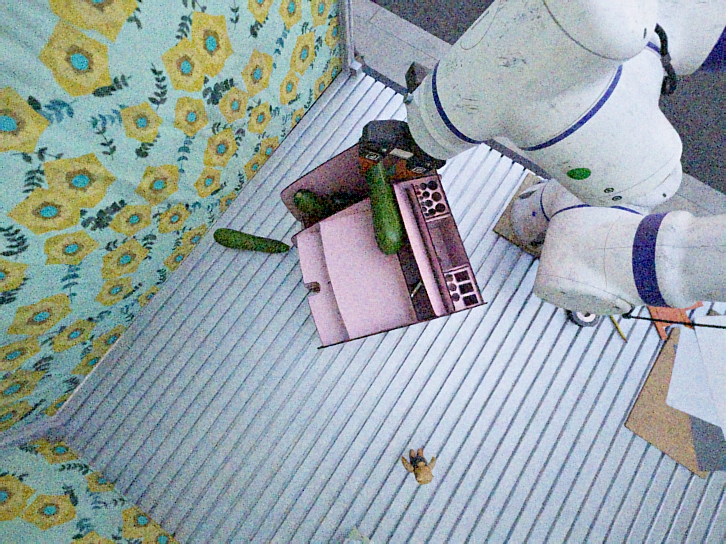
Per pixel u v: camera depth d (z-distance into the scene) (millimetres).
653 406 712
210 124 609
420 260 468
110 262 595
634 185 295
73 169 444
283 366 734
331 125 866
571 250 533
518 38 212
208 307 763
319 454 696
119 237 580
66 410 714
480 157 847
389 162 620
